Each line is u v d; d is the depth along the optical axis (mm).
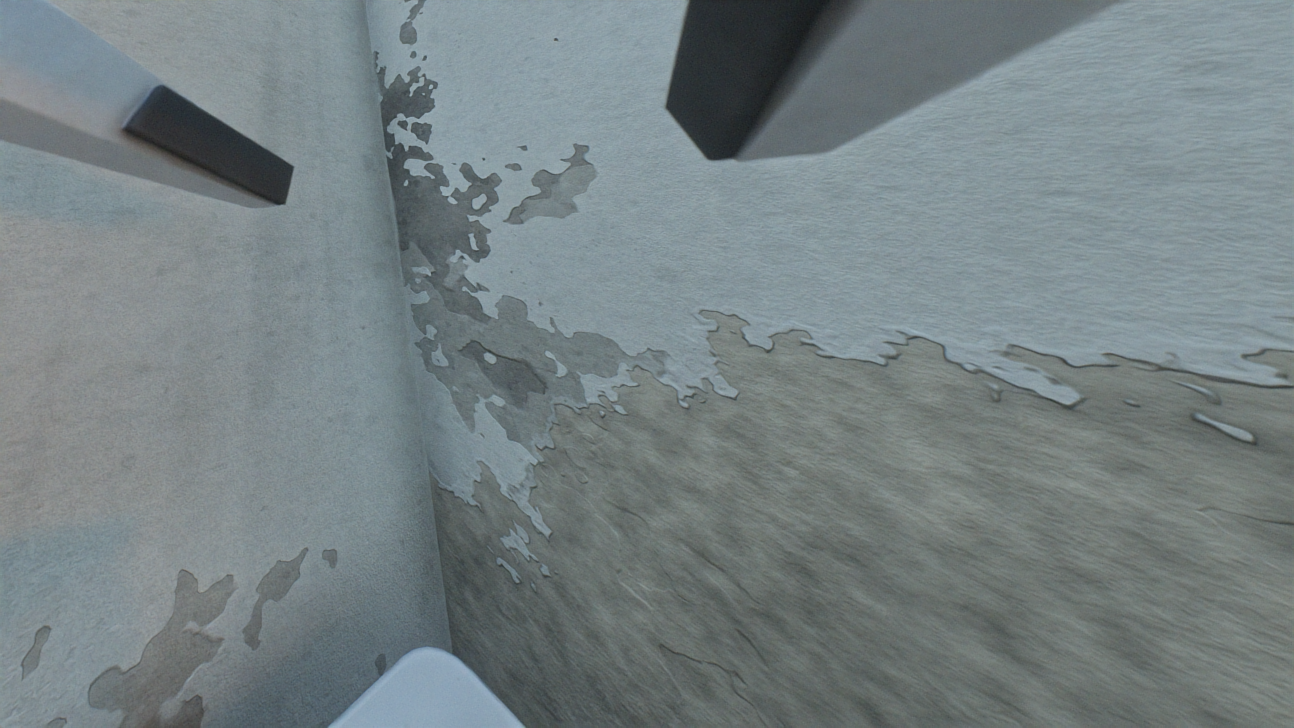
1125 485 82
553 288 182
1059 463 87
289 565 164
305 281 221
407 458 213
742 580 120
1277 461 72
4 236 154
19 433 135
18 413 137
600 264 168
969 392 97
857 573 105
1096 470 84
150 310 172
